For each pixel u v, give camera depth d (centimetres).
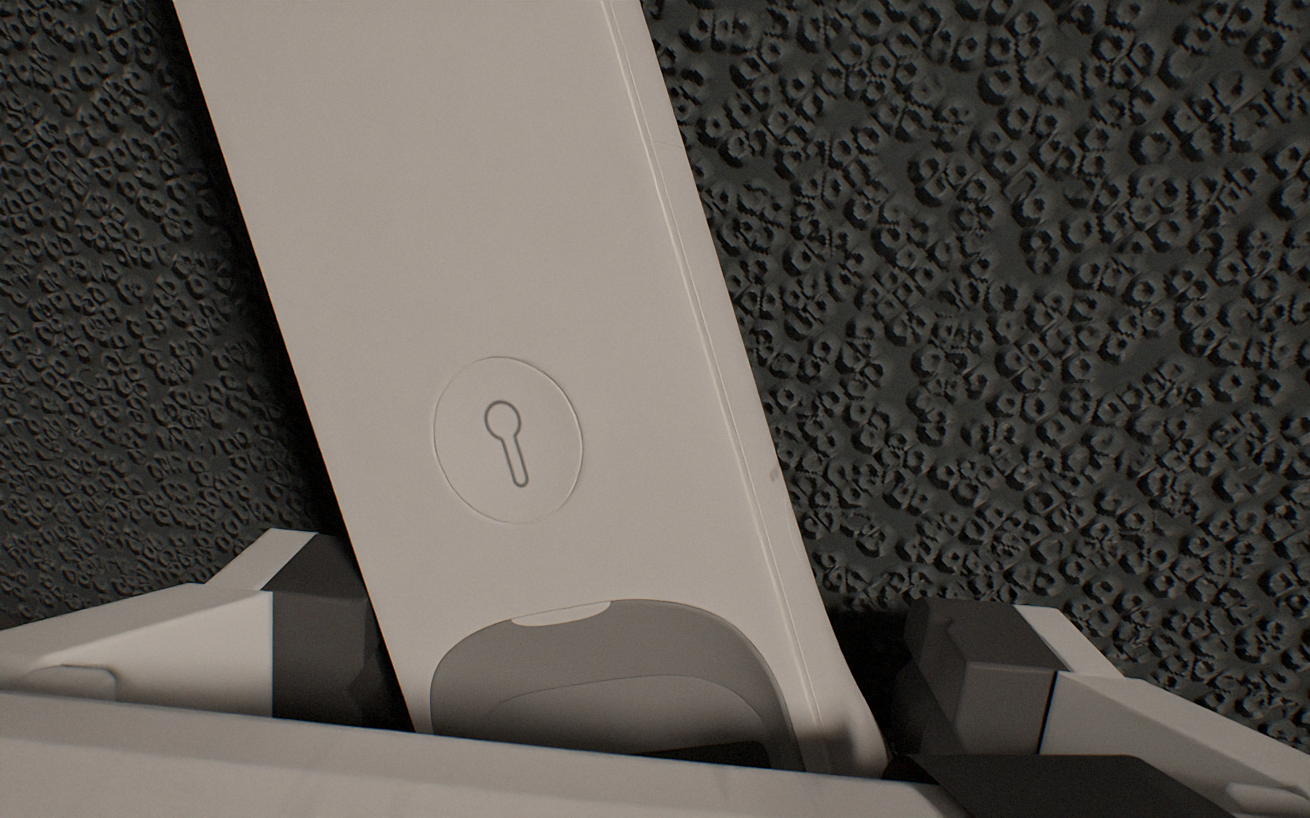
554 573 7.4
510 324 7.1
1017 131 8.6
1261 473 9.3
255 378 12.3
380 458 7.8
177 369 12.7
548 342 7.0
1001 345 9.5
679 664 7.3
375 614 8.4
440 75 6.9
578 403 7.0
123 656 6.8
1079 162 8.6
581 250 6.8
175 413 13.0
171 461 13.4
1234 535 9.6
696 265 6.8
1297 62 7.8
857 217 9.4
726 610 6.9
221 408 12.7
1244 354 8.9
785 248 9.7
